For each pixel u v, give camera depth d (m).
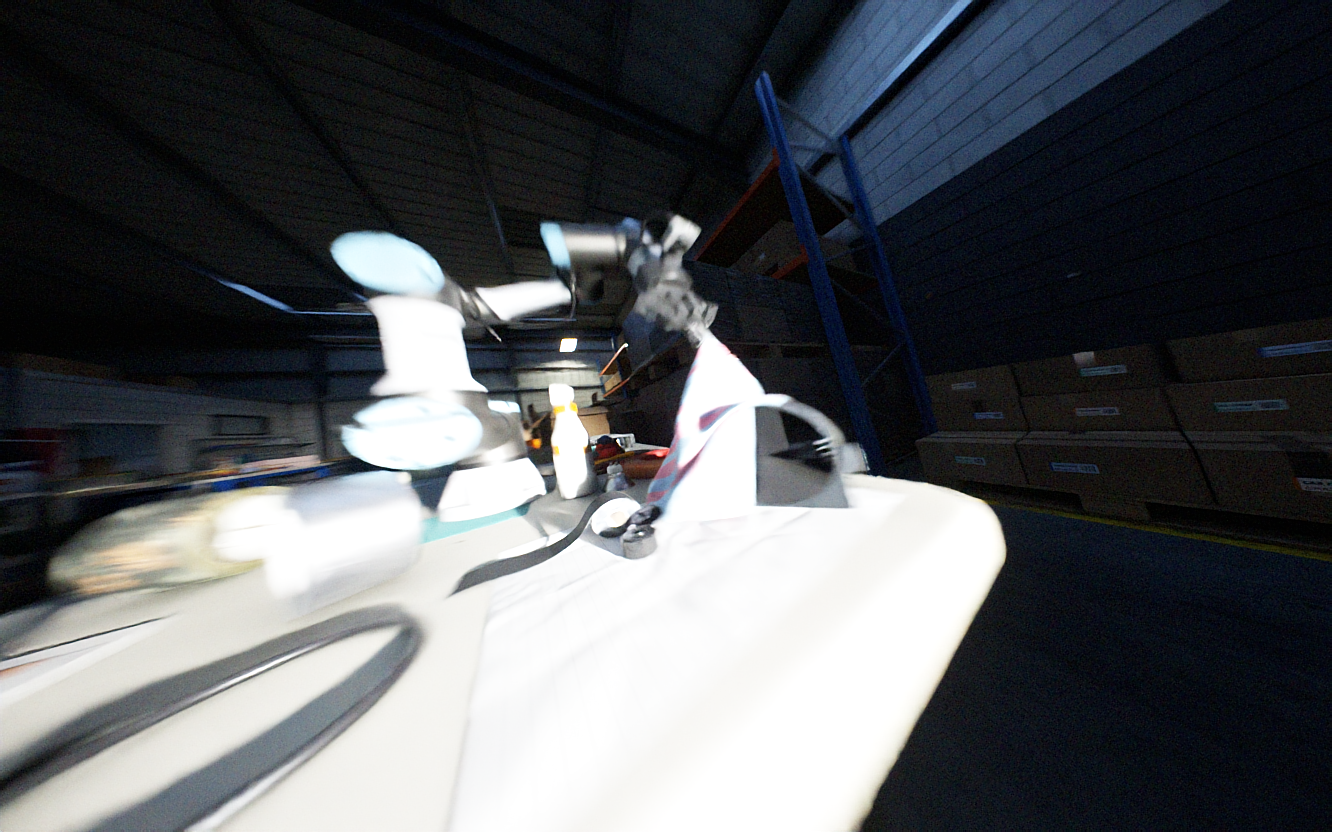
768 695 0.087
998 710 0.497
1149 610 0.650
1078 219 1.563
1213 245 1.267
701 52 2.605
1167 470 0.924
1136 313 1.457
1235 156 1.203
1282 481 0.779
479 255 4.833
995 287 1.882
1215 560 0.774
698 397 0.271
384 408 0.239
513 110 2.797
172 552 0.217
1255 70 1.145
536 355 8.438
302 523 0.157
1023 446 1.200
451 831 0.066
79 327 4.620
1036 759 0.428
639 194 4.129
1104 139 1.455
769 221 2.457
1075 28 1.476
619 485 0.372
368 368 6.515
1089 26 1.444
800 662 0.097
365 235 3.996
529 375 8.227
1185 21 1.244
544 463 0.820
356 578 0.169
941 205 2.050
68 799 0.084
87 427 4.554
